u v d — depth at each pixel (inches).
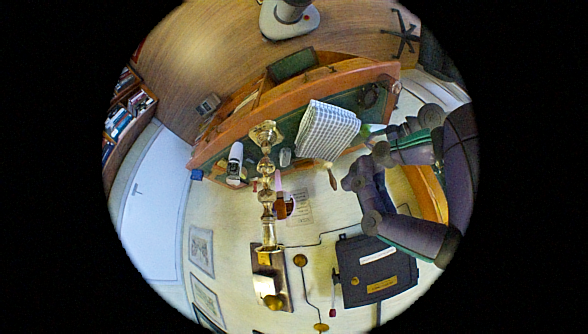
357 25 16.24
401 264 4.79
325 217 15.52
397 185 12.32
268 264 13.25
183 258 22.10
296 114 10.69
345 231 13.06
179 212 33.39
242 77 31.87
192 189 42.79
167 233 22.72
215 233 22.63
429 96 15.80
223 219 23.99
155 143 29.48
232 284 12.93
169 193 32.14
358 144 16.34
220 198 28.62
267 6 9.38
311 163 16.38
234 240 19.46
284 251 14.86
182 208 35.80
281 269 12.48
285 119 11.04
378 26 13.76
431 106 2.96
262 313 7.44
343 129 9.69
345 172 17.78
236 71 29.37
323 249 12.86
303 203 18.23
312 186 19.22
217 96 35.22
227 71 28.36
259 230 18.75
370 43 21.17
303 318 5.74
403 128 5.80
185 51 15.63
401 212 10.15
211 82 29.69
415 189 9.73
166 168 34.05
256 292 10.53
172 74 19.57
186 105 33.02
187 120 39.12
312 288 9.52
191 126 42.65
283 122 11.34
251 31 18.72
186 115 36.84
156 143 30.07
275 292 9.19
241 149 11.60
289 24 14.20
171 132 39.89
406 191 11.06
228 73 29.10
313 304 7.46
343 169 18.20
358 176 2.06
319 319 4.93
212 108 32.54
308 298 8.47
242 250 17.47
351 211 14.22
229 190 28.46
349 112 9.82
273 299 8.44
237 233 20.19
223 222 23.47
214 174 16.87
